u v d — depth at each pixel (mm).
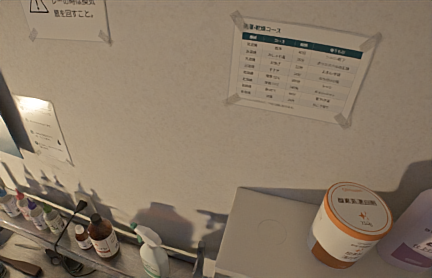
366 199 392
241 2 355
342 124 416
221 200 618
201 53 419
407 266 401
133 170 650
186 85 462
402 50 324
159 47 433
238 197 544
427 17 294
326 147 452
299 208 526
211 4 368
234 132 492
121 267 749
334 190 407
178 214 706
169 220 738
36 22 470
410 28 306
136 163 630
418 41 312
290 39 364
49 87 568
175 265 773
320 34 347
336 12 325
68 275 905
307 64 378
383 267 414
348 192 404
